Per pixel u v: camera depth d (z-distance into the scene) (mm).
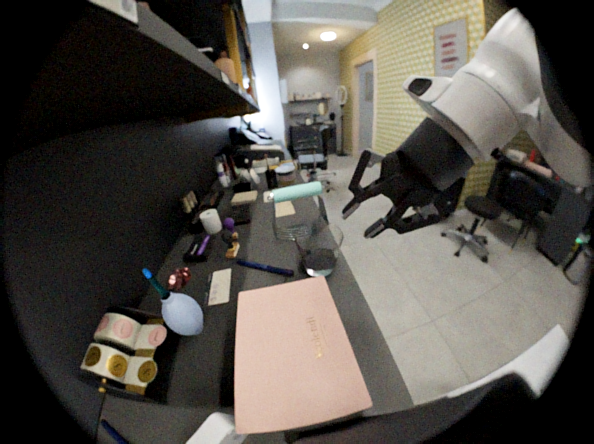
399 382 173
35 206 122
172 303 212
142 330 204
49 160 143
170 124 520
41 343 85
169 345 232
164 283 356
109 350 149
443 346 807
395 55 2065
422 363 766
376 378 184
